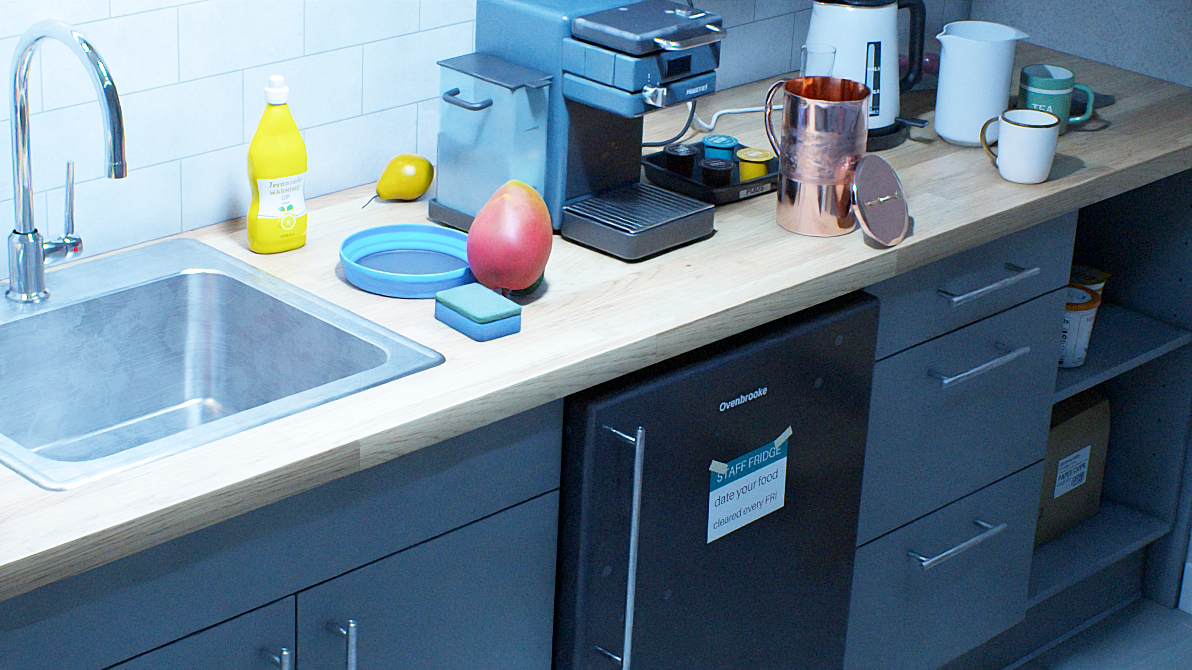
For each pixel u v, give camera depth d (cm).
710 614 313.8
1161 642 408.8
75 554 234.6
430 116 336.6
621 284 301.9
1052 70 368.1
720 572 312.4
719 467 305.0
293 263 303.4
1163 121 375.3
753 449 309.2
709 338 295.5
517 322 285.2
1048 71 368.3
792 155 318.1
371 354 281.9
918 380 339.2
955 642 369.3
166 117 304.0
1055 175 348.8
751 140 357.4
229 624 258.1
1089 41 405.6
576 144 312.7
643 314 293.1
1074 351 382.0
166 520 241.6
